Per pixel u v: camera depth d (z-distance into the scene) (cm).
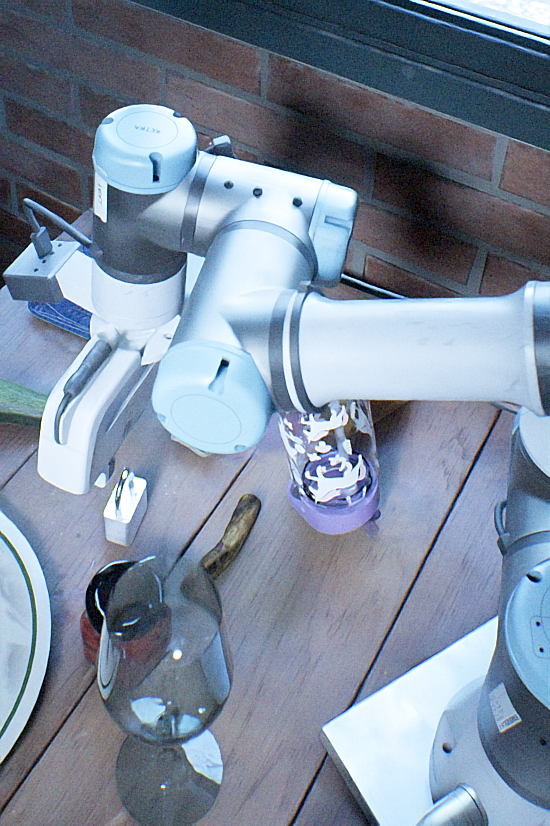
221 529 86.9
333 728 73.4
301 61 104.5
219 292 57.2
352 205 63.4
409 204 106.4
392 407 92.9
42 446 68.5
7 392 93.0
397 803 69.8
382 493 89.8
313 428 77.0
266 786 71.9
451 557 85.3
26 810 70.5
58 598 82.0
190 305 57.8
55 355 100.8
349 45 100.3
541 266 101.8
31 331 103.1
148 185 63.2
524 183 97.6
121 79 120.3
